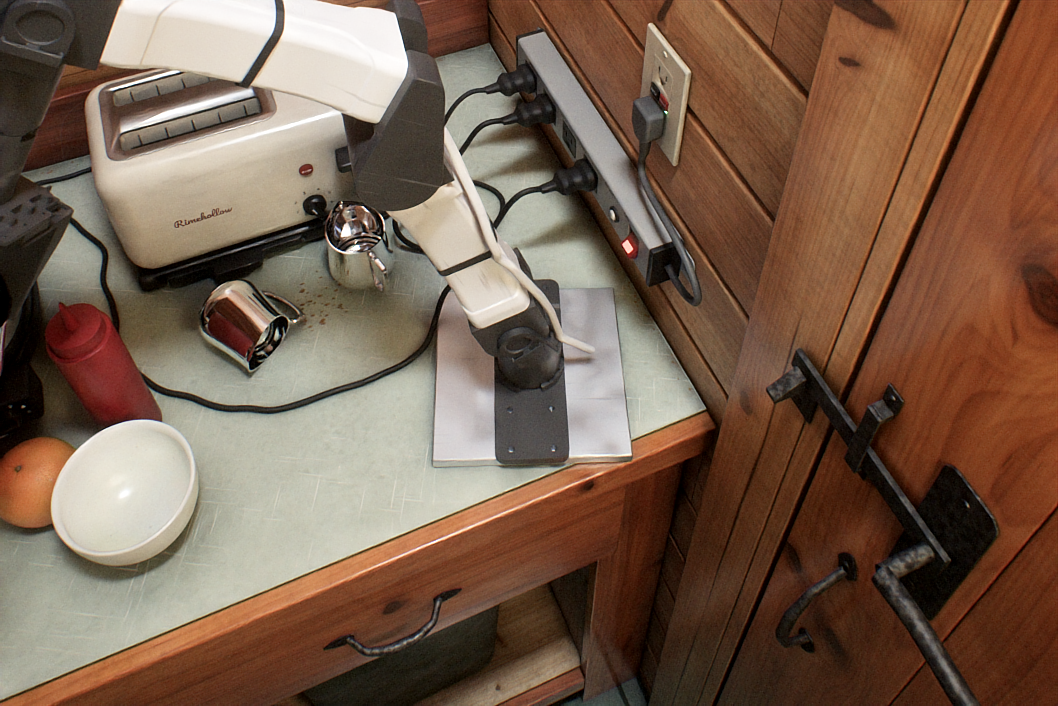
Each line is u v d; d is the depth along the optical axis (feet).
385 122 2.136
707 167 2.698
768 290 2.411
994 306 1.647
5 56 1.784
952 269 1.723
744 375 2.690
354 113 2.140
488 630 4.530
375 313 3.464
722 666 3.614
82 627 2.742
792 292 2.297
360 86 2.101
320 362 3.327
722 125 2.544
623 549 3.902
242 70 2.013
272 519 2.950
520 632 5.070
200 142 3.221
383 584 2.938
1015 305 1.598
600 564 3.911
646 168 3.148
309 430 3.152
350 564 2.855
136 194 3.169
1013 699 1.920
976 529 1.863
